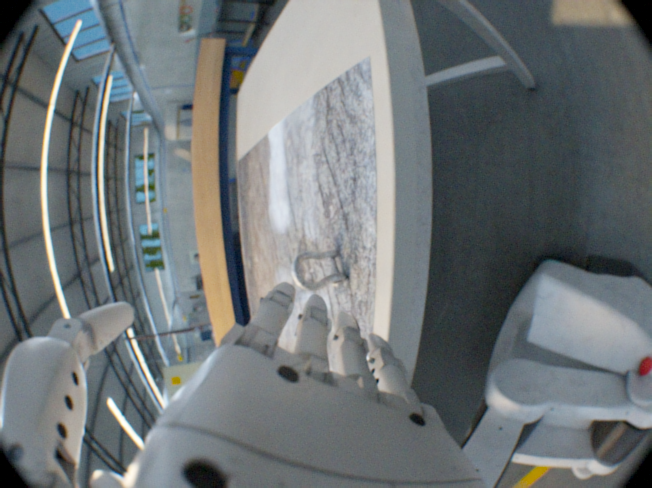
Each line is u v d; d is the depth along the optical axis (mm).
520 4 357
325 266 351
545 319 371
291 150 410
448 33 726
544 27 337
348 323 126
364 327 282
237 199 5946
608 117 284
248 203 788
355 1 194
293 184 419
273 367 53
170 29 2717
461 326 976
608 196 369
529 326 413
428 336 1161
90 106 4259
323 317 118
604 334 228
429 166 248
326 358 81
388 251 232
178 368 2080
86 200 5039
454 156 908
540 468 439
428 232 263
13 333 1153
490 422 278
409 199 226
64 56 1011
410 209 229
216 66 859
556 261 434
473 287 912
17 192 1582
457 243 967
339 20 229
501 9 448
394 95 197
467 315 945
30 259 2107
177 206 7453
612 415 111
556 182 546
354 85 234
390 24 180
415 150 220
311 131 336
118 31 1969
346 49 232
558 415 214
